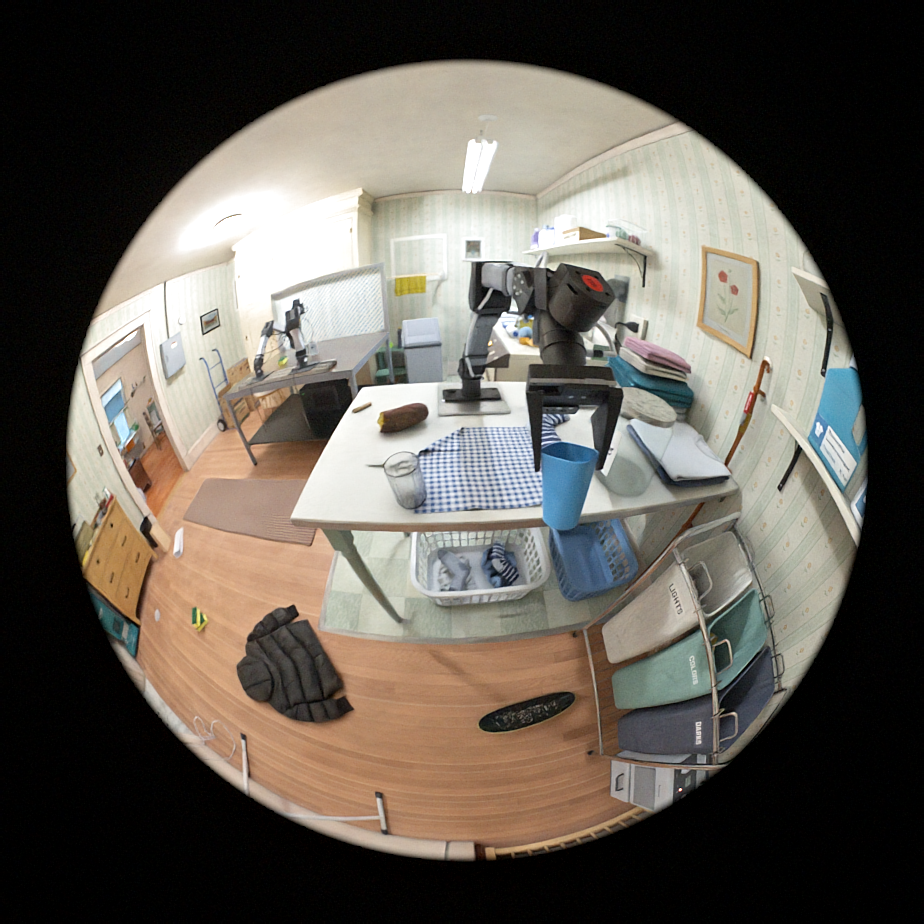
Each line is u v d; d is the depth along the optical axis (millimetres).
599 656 893
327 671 784
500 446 672
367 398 894
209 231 548
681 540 470
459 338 2992
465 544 1449
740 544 481
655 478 575
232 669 603
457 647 998
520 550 1380
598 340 1083
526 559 1366
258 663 671
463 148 775
